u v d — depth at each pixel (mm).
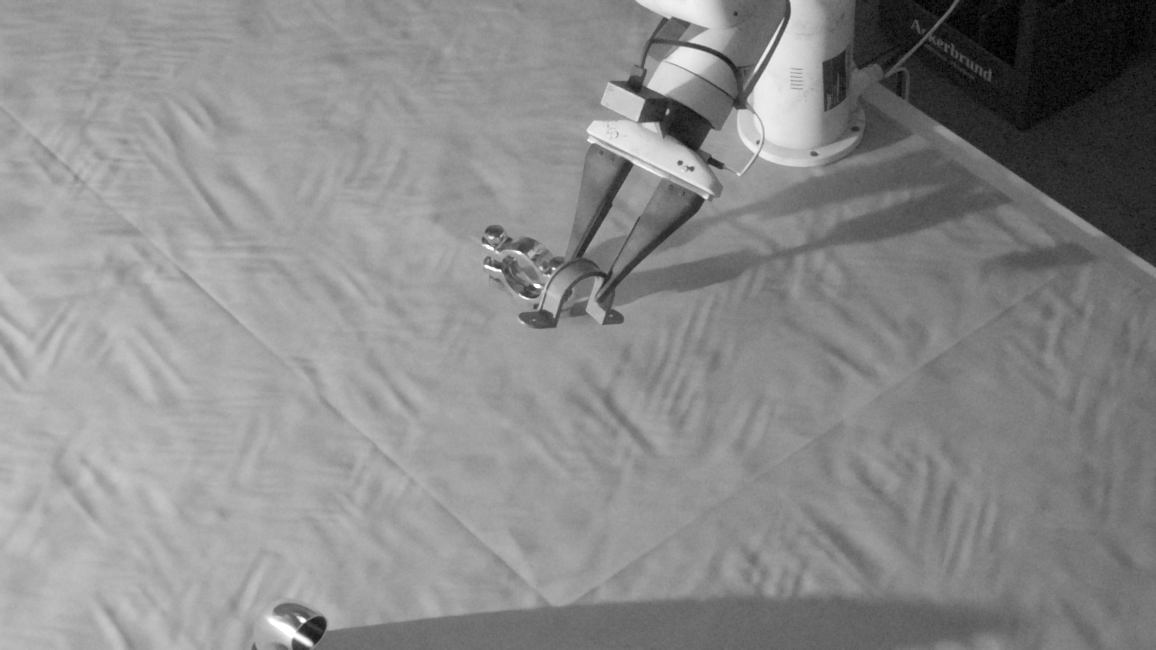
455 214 2592
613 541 2294
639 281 2518
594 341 2465
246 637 2234
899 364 2431
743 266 2528
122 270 2552
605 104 2284
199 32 2803
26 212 2614
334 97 2722
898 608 2233
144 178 2644
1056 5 3859
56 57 2781
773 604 2240
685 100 2331
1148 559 2261
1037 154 3771
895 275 2513
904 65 3918
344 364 2454
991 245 2537
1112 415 2378
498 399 2417
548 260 2458
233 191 2626
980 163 2624
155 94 2734
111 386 2444
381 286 2525
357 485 2349
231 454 2380
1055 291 2491
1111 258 2524
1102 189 3716
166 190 2630
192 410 2420
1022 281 2502
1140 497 2310
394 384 2434
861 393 2407
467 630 2231
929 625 2219
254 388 2437
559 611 2242
